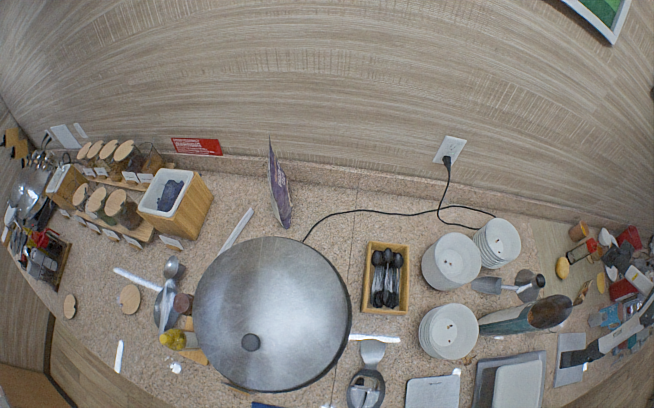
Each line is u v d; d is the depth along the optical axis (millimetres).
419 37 388
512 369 425
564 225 805
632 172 445
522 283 643
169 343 397
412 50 417
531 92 413
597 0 130
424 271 633
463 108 514
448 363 539
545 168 606
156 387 435
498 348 550
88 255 626
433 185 767
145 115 642
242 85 544
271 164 596
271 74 512
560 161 560
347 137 669
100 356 432
